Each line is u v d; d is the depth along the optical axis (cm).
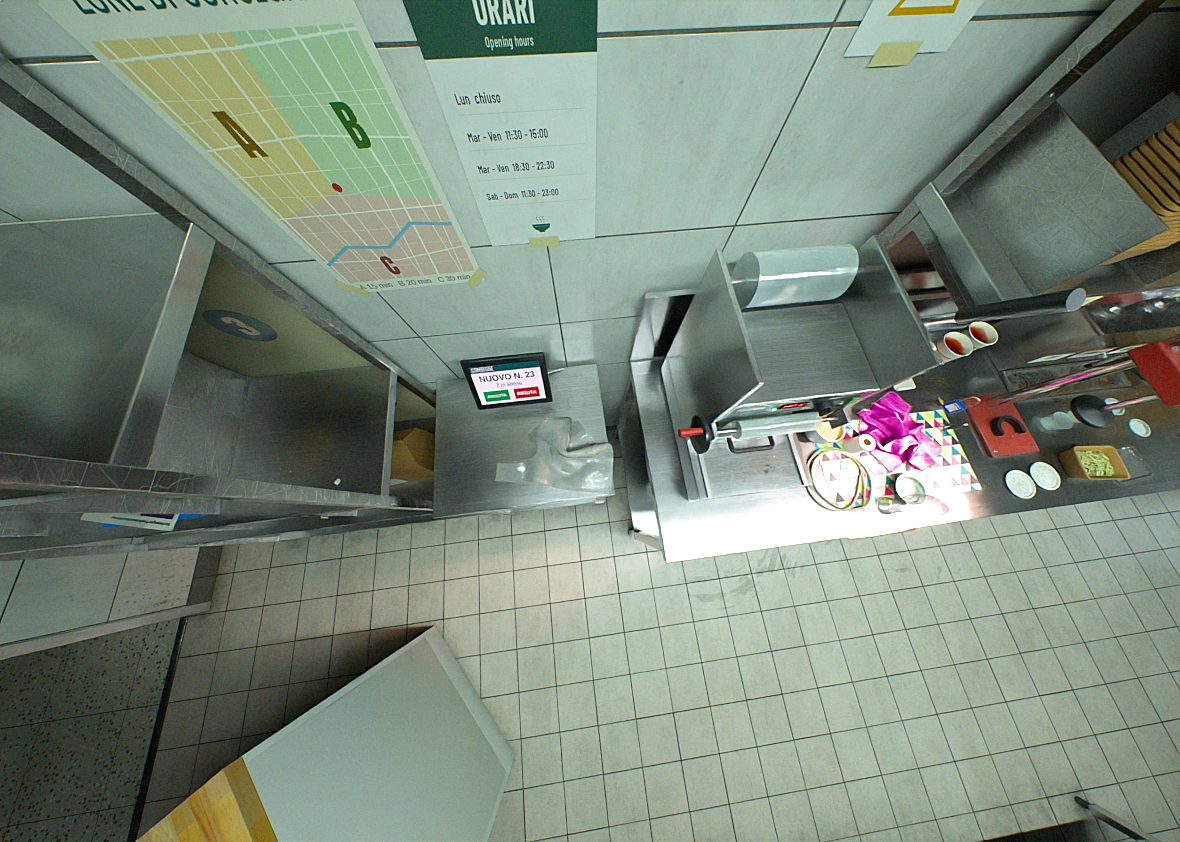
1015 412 96.7
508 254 58.7
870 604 162.3
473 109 37.9
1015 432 94.6
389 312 69.4
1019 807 138.8
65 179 39.5
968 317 45.7
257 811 66.3
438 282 62.8
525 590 161.3
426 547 166.6
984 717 148.6
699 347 66.9
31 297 38.7
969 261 48.5
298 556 164.1
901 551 170.7
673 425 92.3
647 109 40.2
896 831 135.6
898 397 98.4
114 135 36.2
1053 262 43.2
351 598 158.6
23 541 70.5
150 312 38.3
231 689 146.3
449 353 87.8
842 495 89.0
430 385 104.4
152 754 138.6
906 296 52.5
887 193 56.5
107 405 34.7
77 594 117.2
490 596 160.1
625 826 134.4
